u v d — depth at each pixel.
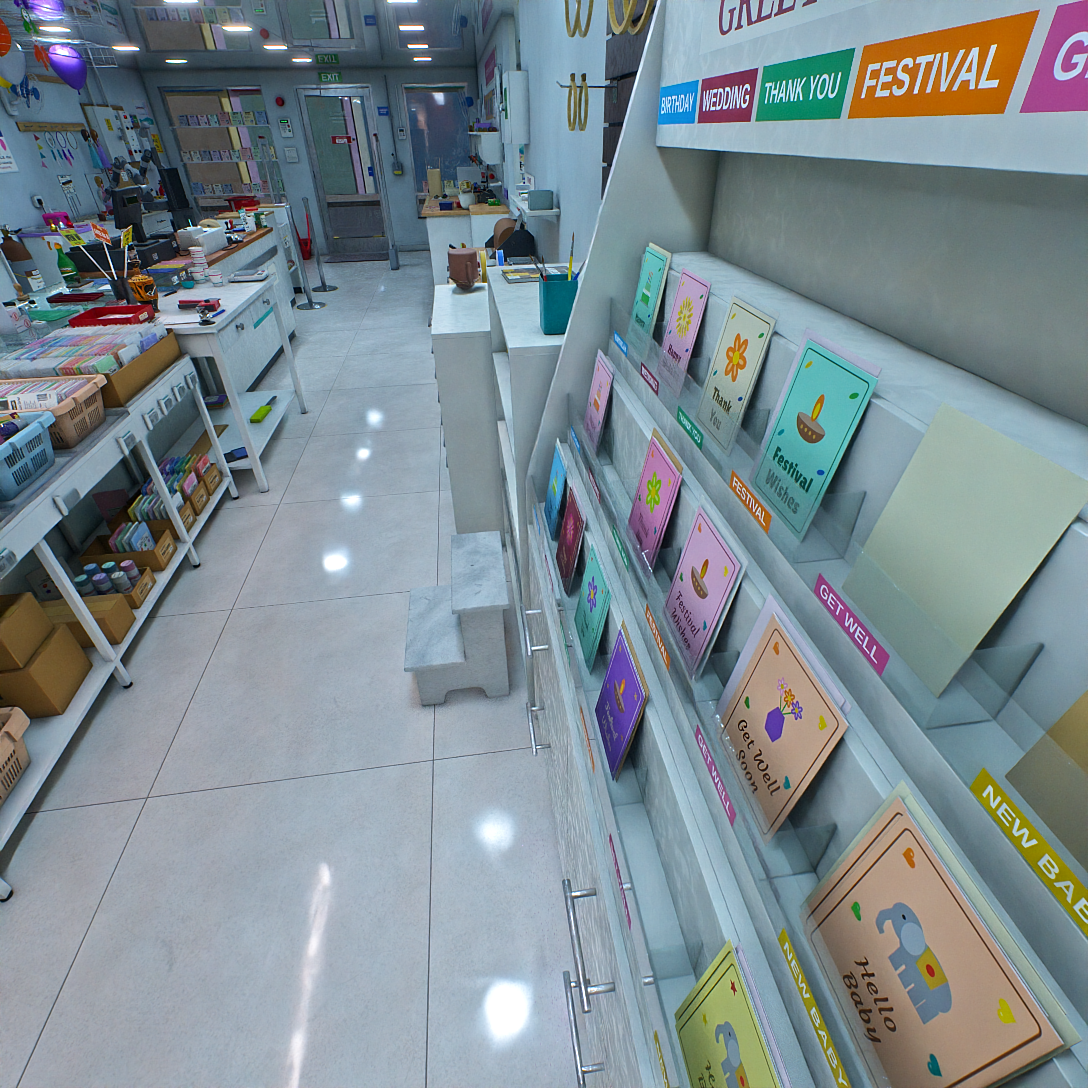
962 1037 0.335
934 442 0.440
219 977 1.295
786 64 0.605
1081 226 0.446
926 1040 0.358
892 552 0.475
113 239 3.400
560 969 1.296
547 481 1.361
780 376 0.652
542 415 1.307
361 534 2.716
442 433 3.609
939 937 0.353
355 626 2.209
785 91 0.611
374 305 6.323
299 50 6.108
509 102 3.374
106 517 2.579
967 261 0.549
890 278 0.650
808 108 0.575
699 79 0.814
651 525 0.839
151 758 1.755
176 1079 1.156
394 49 6.185
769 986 0.477
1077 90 0.330
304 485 3.105
